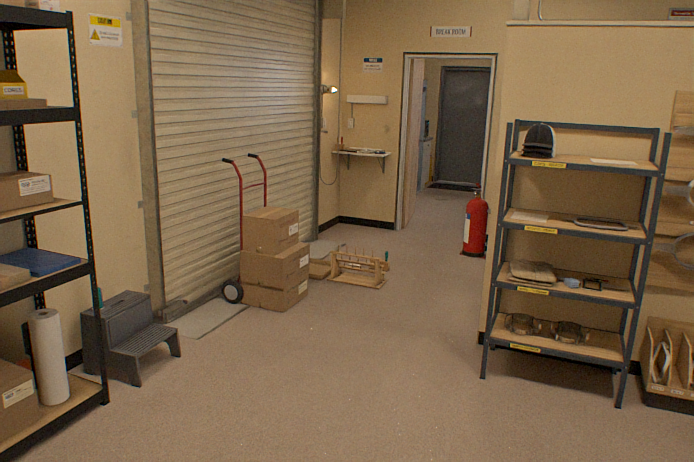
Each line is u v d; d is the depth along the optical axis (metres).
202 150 4.018
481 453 2.578
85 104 3.061
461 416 2.872
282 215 4.104
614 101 3.032
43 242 2.920
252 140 4.633
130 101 3.376
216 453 2.522
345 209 6.755
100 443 2.553
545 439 2.691
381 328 3.899
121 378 3.127
